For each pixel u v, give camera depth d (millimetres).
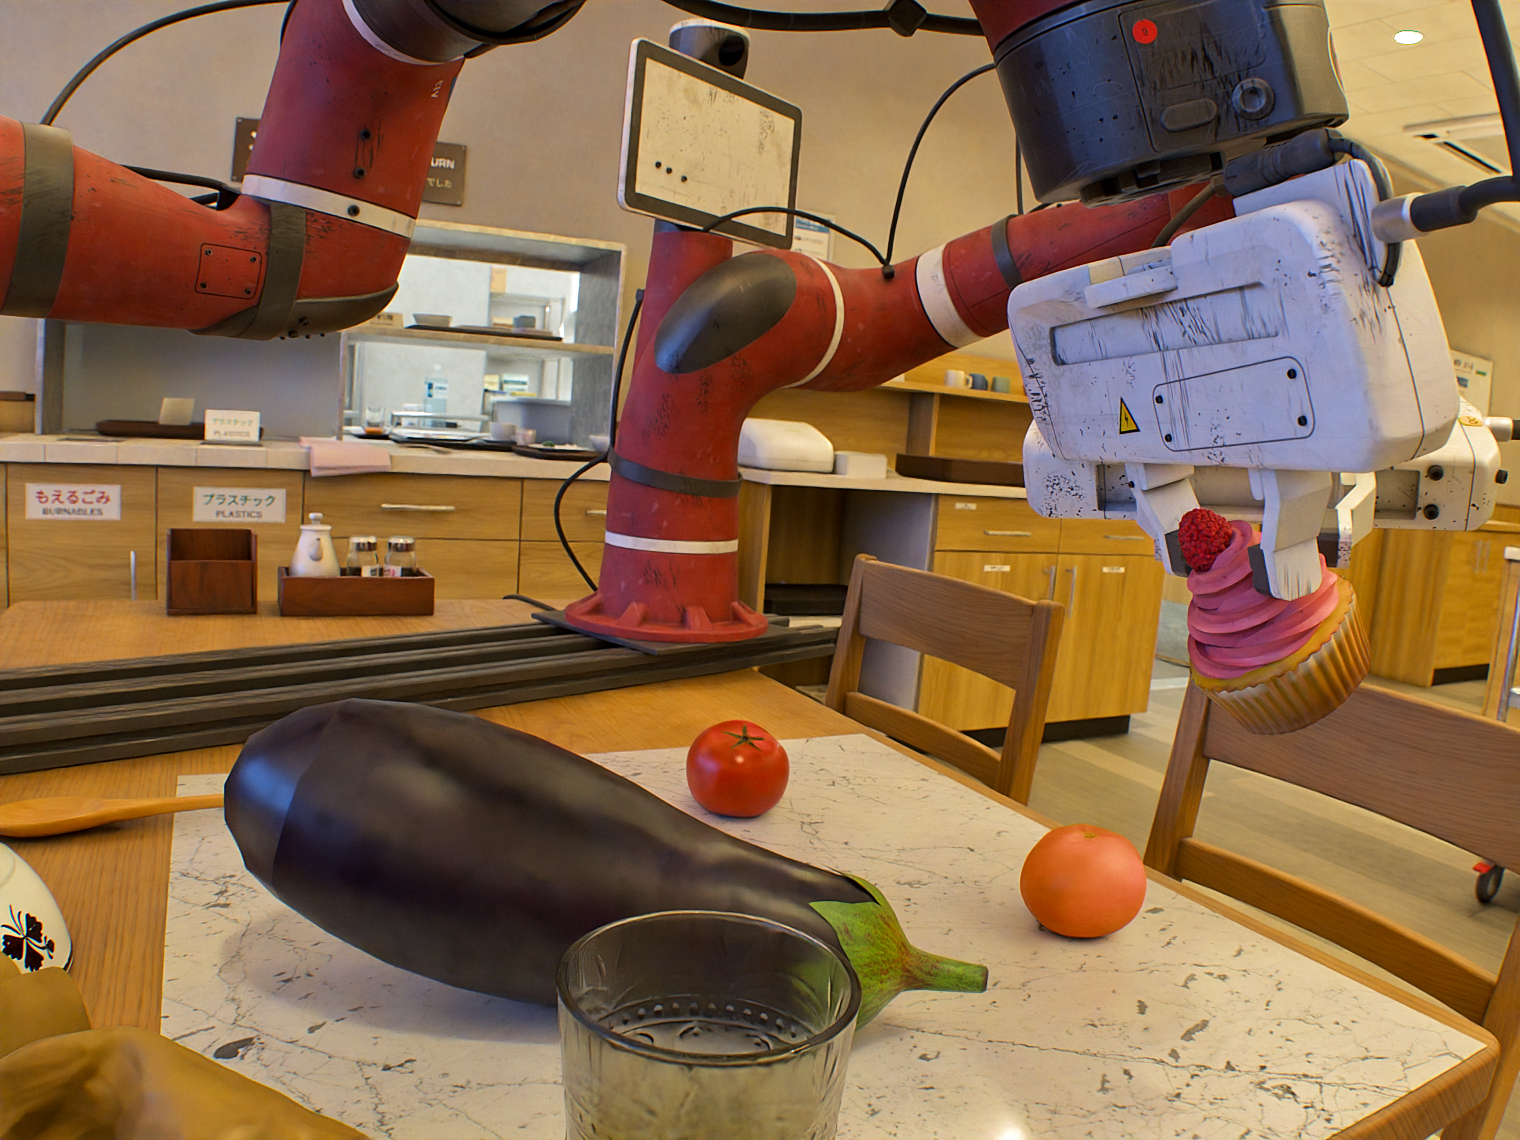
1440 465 395
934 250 1081
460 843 374
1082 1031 439
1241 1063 415
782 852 621
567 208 3012
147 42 2406
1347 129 4493
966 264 1038
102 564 2136
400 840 370
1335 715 883
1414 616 5030
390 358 5307
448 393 5477
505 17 382
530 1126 350
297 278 551
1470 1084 411
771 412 3401
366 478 2384
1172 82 297
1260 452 304
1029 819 707
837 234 3437
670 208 997
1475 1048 421
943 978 416
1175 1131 368
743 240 1084
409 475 2430
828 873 430
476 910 373
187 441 2419
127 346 2672
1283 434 291
